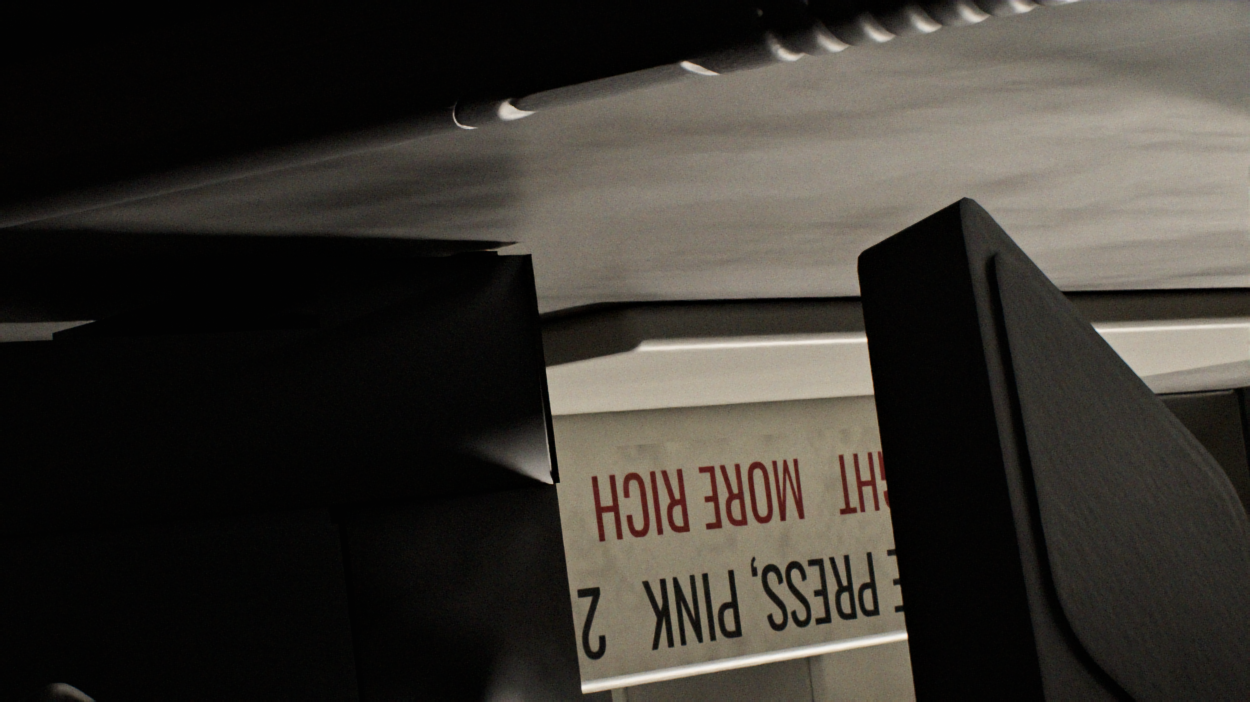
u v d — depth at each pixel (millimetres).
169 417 240
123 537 237
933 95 208
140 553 237
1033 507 87
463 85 134
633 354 343
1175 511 99
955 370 91
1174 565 96
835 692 515
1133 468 97
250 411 246
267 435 247
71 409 234
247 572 243
